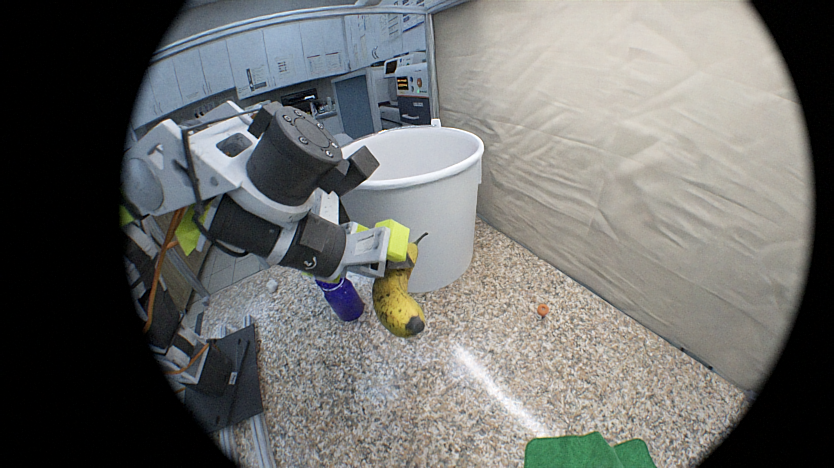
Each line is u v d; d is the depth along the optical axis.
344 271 0.229
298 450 0.186
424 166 0.601
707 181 0.218
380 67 1.439
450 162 0.572
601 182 0.364
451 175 0.344
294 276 0.496
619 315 0.391
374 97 1.089
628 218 0.341
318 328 0.384
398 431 0.242
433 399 0.290
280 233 0.140
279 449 0.177
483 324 0.408
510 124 0.479
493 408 0.276
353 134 1.841
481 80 0.490
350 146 0.467
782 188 0.134
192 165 0.076
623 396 0.258
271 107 0.109
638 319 0.369
